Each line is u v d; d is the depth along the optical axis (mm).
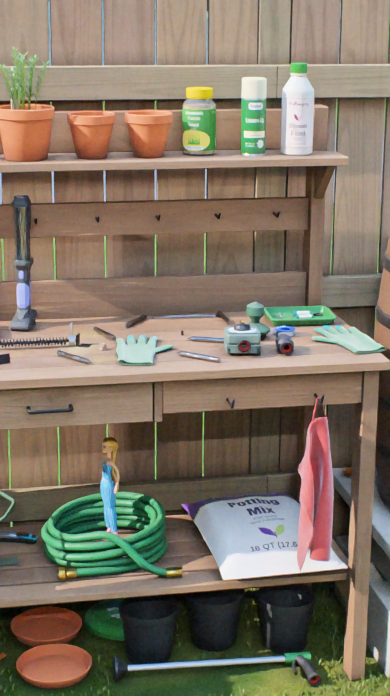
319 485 3283
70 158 3419
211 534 3541
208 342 3375
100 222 3562
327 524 3261
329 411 3958
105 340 3385
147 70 3540
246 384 3203
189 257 3745
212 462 3932
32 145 3338
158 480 3899
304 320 3523
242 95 3467
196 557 3543
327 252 3820
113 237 3688
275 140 3617
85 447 3842
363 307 3888
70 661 3550
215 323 3555
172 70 3553
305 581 3443
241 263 3781
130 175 3650
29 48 3505
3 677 3482
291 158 3457
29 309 3486
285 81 3621
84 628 3743
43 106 3421
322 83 3642
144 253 3718
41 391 3108
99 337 3411
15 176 3589
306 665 3497
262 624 3625
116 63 3560
